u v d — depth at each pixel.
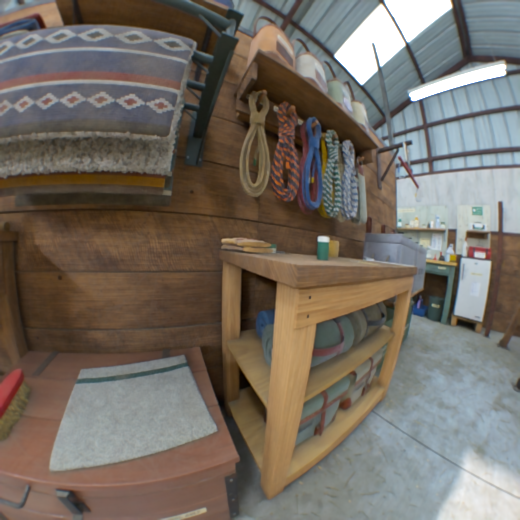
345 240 1.241
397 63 1.782
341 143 1.009
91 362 0.407
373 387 0.856
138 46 0.208
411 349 1.383
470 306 1.533
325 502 0.374
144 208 0.587
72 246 0.439
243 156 0.624
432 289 2.423
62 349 0.422
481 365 0.828
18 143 0.130
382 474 0.425
